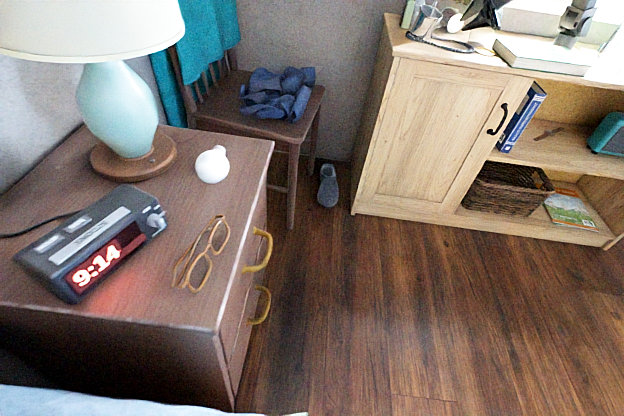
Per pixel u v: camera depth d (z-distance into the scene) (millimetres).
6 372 608
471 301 1214
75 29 367
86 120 522
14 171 568
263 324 1061
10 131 550
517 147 1261
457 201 1357
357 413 913
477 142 1149
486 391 994
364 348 1044
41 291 425
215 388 637
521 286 1289
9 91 539
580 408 991
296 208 1449
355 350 1036
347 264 1267
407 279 1250
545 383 1032
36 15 350
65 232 420
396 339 1077
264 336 1034
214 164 567
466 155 1200
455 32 1141
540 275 1340
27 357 596
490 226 1463
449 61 955
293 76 1184
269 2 1241
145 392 701
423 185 1316
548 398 1000
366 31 1282
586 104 1399
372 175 1291
